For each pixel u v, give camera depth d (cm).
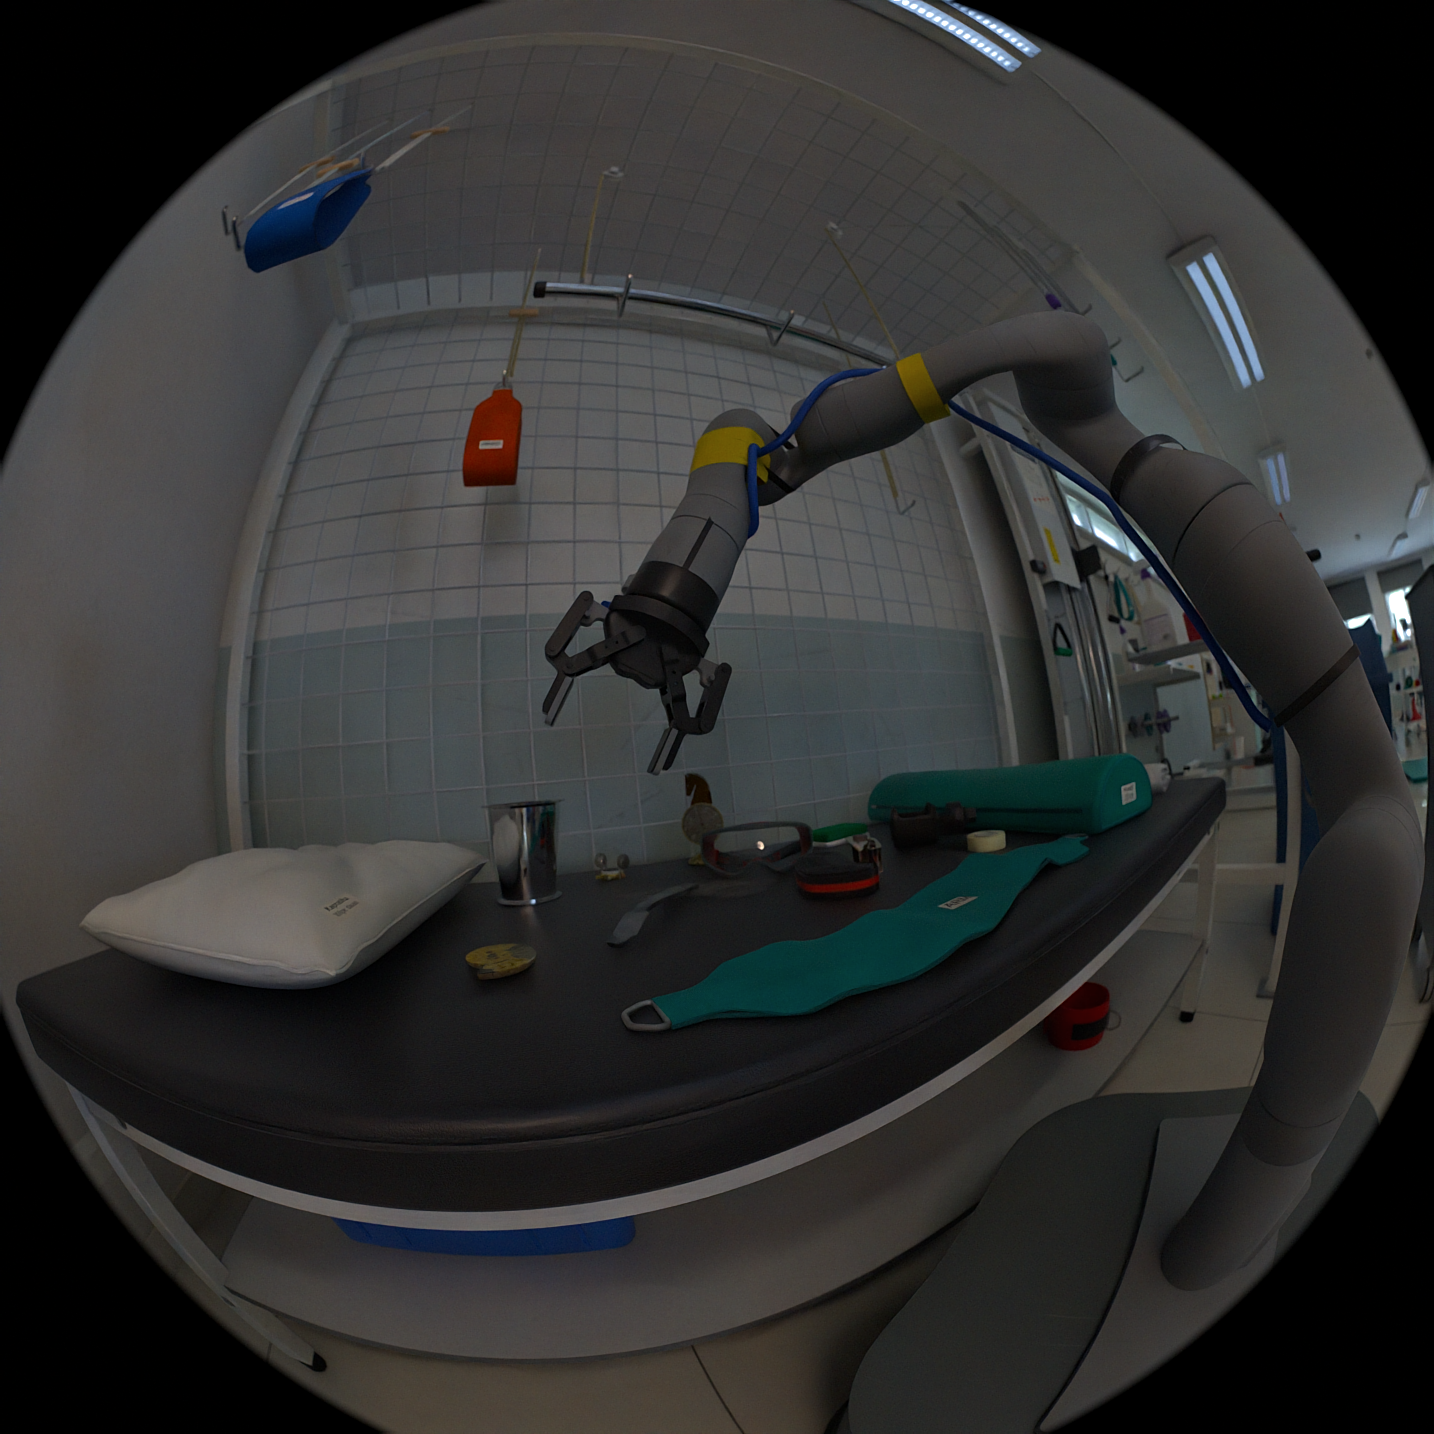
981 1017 24.0
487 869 85.4
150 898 15.6
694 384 116.0
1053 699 136.8
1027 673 151.6
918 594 134.1
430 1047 19.4
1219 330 62.2
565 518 98.8
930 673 131.5
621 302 44.8
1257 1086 7.5
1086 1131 24.9
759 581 114.3
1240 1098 14.5
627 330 110.8
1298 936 8.1
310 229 12.2
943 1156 36.3
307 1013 19.8
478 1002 26.1
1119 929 32.1
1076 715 145.1
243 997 18.9
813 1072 19.4
